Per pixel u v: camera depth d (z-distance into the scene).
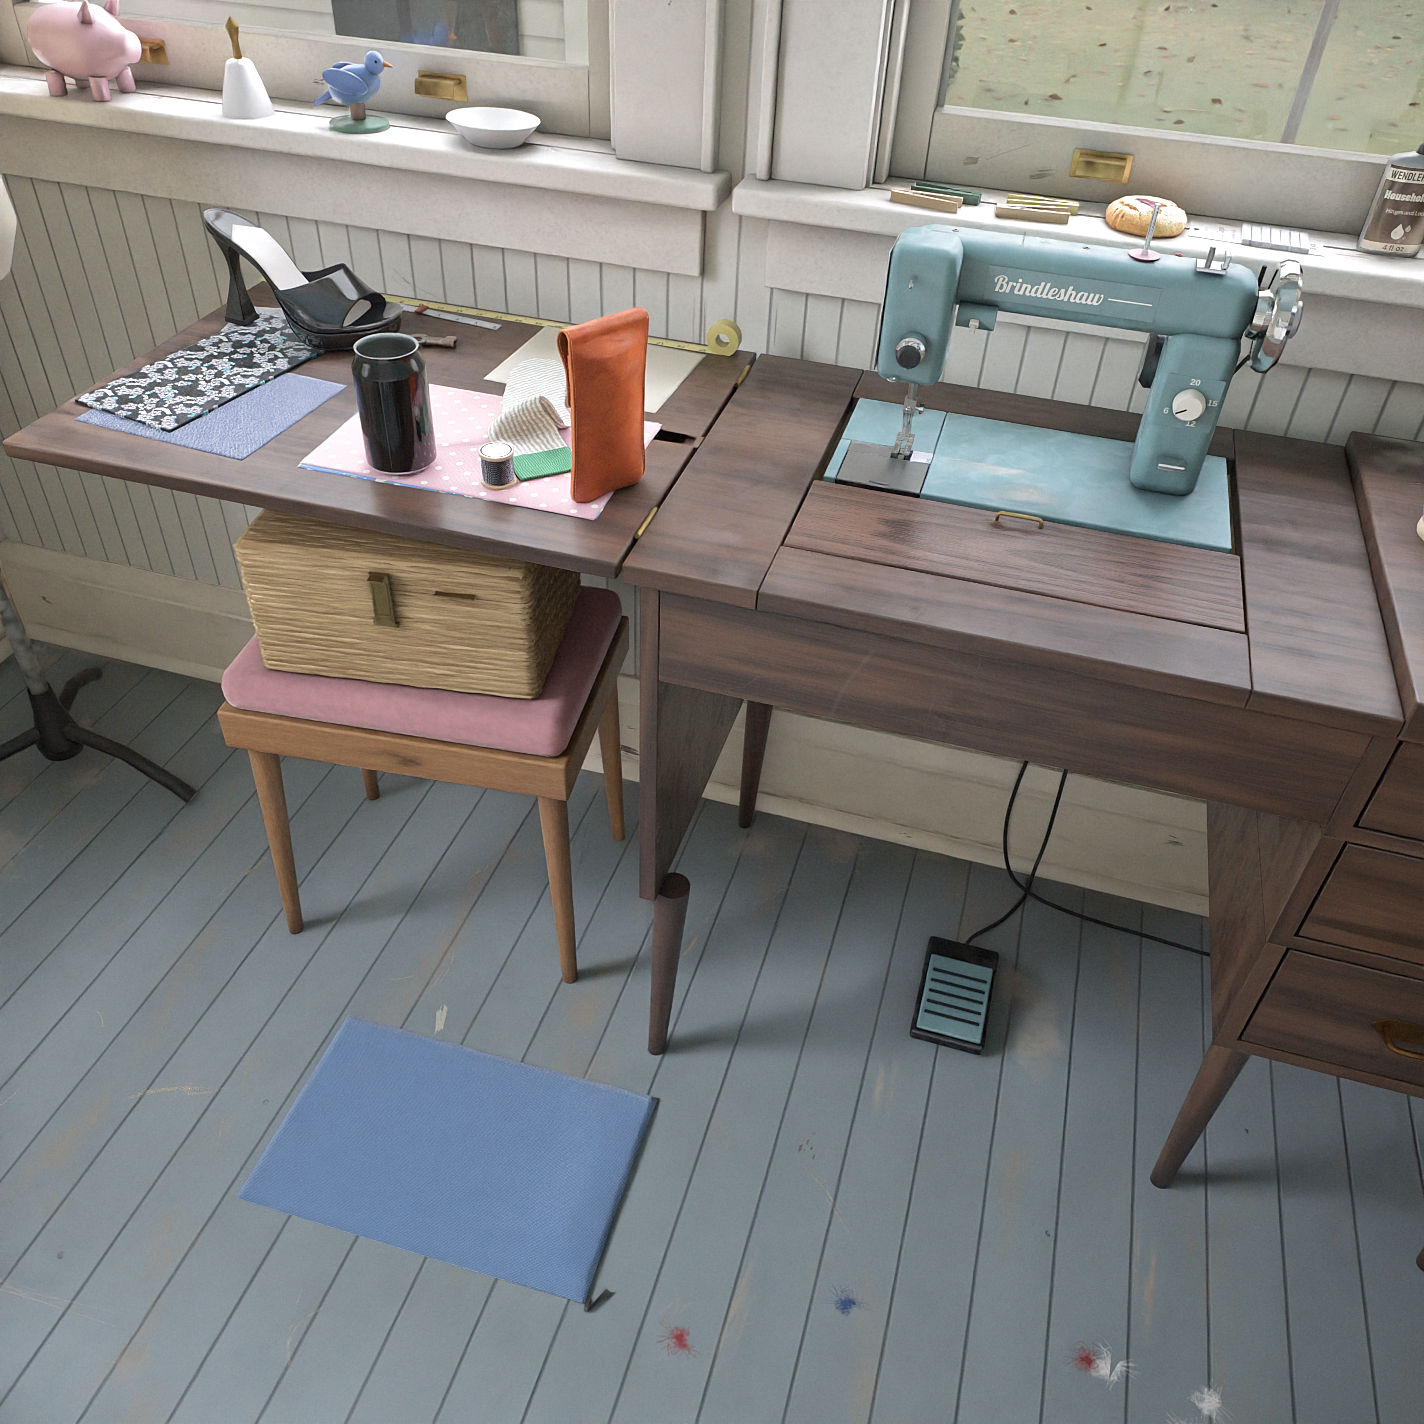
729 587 1.028
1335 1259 1.364
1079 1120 1.486
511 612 1.278
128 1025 1.539
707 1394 1.231
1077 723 1.025
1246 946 1.175
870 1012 1.597
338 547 1.271
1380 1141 1.479
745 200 1.277
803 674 1.078
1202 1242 1.373
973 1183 1.417
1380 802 0.988
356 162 1.380
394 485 1.133
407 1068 1.505
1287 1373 1.268
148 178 1.522
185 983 1.591
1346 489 1.196
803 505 1.133
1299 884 1.062
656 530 1.090
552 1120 1.458
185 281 1.622
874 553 1.074
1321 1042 1.174
